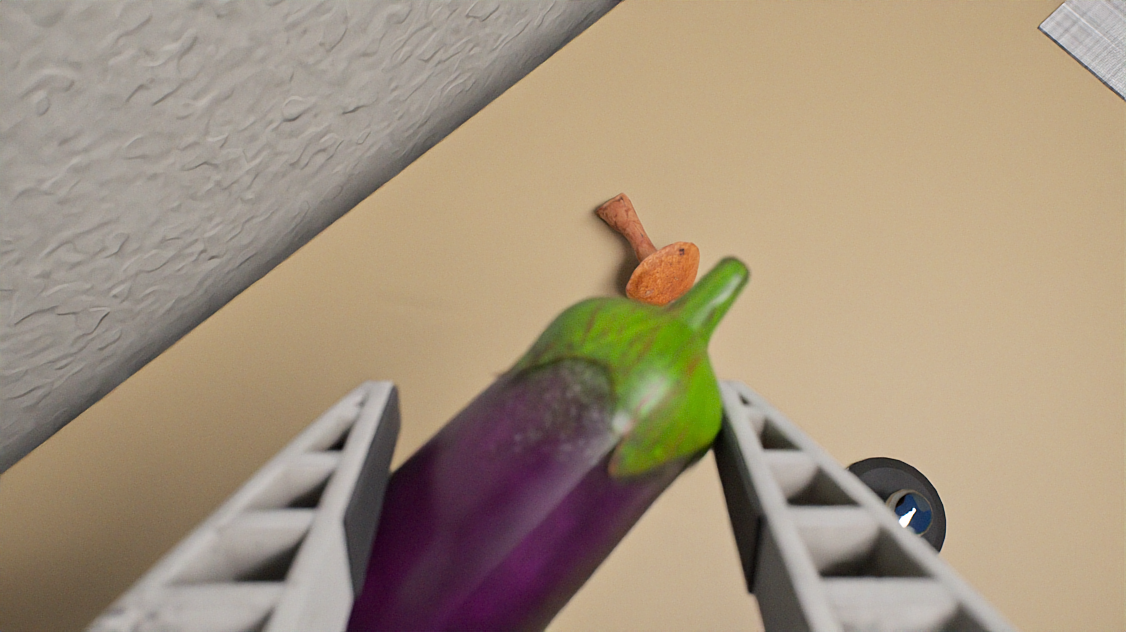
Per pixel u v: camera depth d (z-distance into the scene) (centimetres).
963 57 45.0
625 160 41.5
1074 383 40.1
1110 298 41.6
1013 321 40.8
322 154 57.2
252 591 9.4
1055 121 44.3
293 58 47.4
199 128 45.8
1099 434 39.5
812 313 40.0
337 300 38.2
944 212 42.2
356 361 37.5
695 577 36.0
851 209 41.8
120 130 41.6
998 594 36.9
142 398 36.3
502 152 41.1
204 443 35.9
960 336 40.3
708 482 37.3
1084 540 38.0
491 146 41.1
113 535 34.6
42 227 42.5
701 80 43.2
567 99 42.2
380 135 61.3
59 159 40.0
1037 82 44.9
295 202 59.2
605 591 35.6
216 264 57.4
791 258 40.8
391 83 57.2
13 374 49.6
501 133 41.4
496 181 40.6
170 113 43.3
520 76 72.1
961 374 39.8
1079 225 42.6
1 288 43.6
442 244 39.4
